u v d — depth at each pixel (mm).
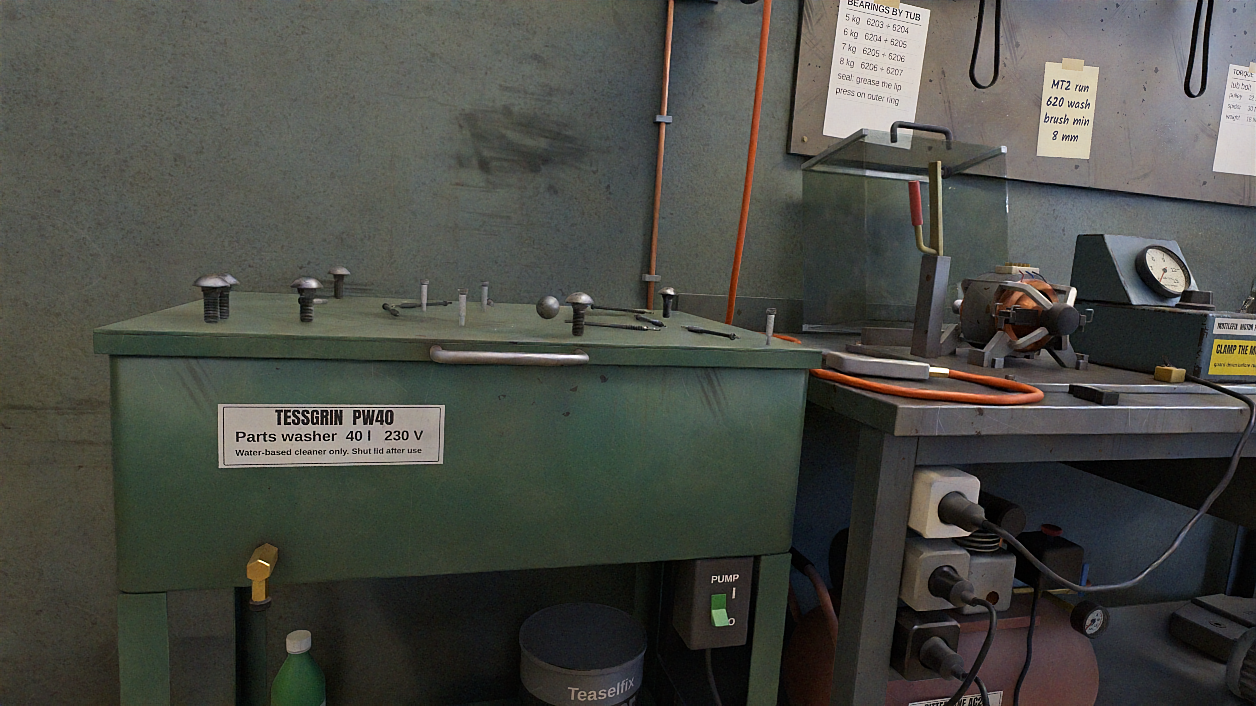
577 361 693
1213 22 1685
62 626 1216
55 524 1190
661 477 786
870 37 1447
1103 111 1636
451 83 1258
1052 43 1570
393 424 697
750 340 863
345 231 1246
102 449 1193
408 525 717
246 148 1185
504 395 724
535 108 1303
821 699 1076
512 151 1303
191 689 1289
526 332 794
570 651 1094
